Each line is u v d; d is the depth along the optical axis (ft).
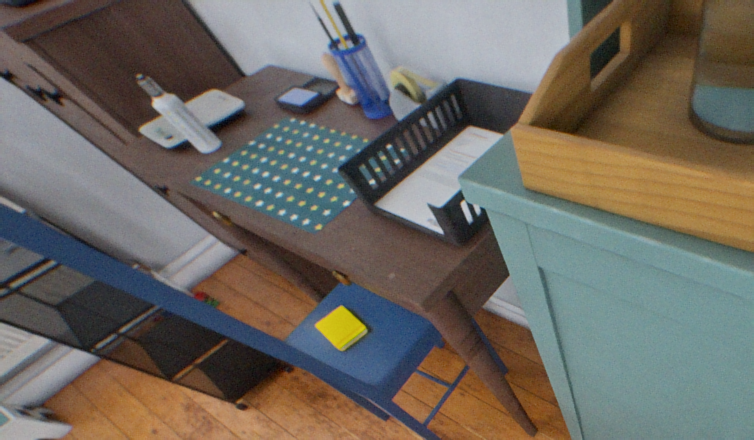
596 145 0.648
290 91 2.326
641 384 1.452
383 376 2.541
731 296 0.764
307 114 2.262
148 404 4.502
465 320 1.854
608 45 1.024
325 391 4.354
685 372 1.182
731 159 0.756
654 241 0.711
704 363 1.076
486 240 1.620
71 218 4.207
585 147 0.652
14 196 3.833
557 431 3.855
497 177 0.849
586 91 0.822
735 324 0.831
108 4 2.347
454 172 1.791
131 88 2.584
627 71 0.944
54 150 3.910
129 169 4.204
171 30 2.616
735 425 1.320
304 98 2.263
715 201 0.618
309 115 2.254
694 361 1.096
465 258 1.558
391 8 1.838
